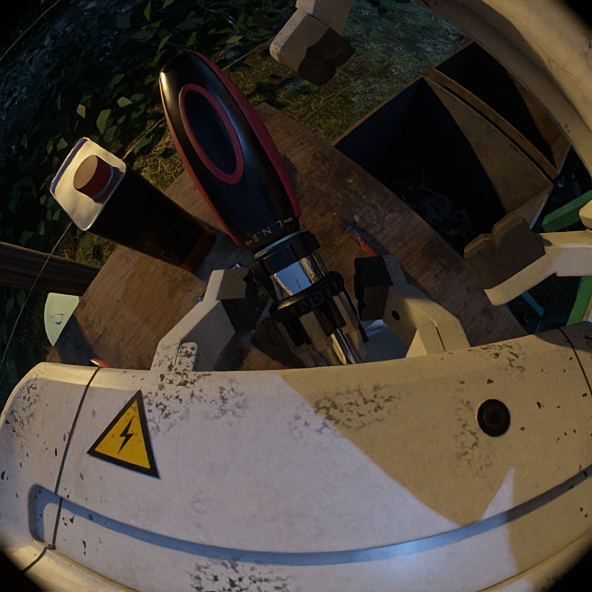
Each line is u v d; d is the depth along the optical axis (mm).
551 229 514
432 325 69
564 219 451
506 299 50
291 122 372
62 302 822
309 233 90
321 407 50
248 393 54
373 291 85
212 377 58
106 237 195
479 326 302
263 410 51
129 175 179
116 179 175
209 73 76
